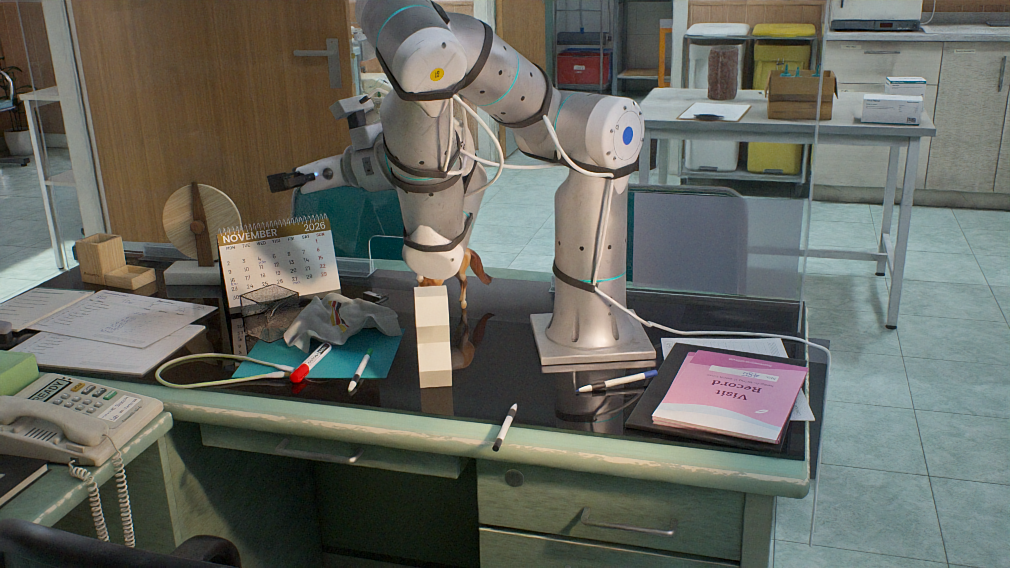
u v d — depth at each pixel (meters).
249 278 1.927
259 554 1.986
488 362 1.682
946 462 2.751
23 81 6.868
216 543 1.409
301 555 2.171
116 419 1.503
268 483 2.000
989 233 4.651
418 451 1.517
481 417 1.498
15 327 1.853
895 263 3.539
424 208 1.505
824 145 5.072
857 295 3.950
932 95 4.848
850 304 3.862
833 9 4.895
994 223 4.795
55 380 1.577
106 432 1.443
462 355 1.711
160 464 1.603
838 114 3.571
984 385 3.185
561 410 1.513
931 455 2.788
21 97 4.206
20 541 0.875
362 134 1.623
